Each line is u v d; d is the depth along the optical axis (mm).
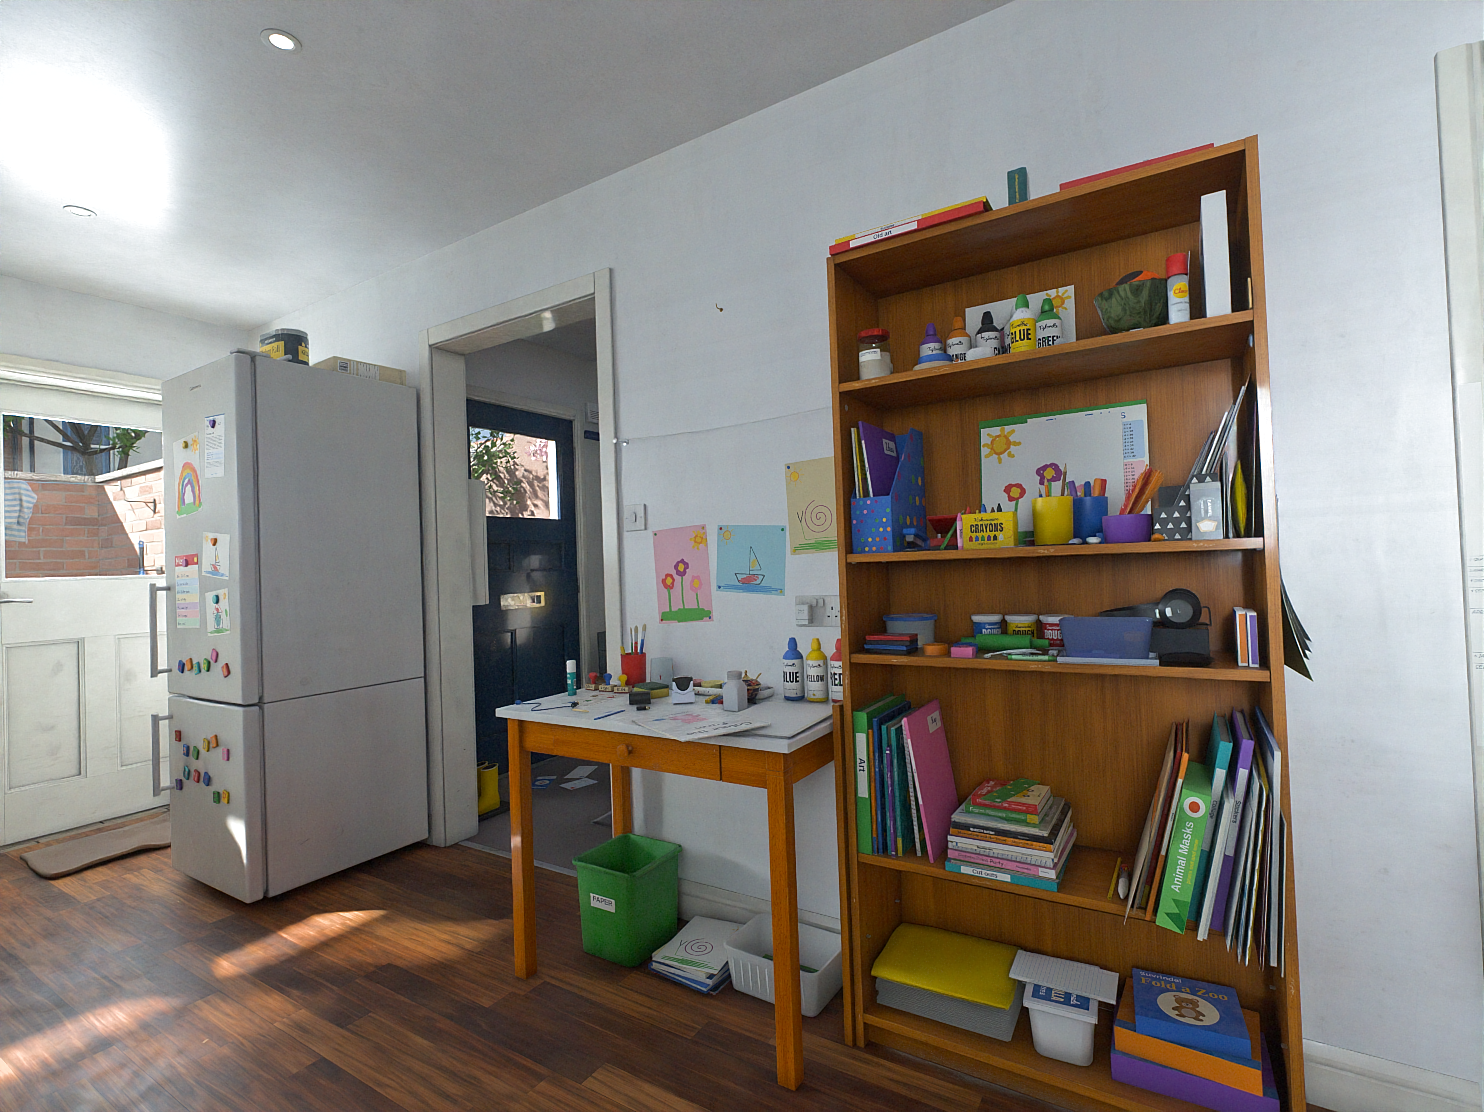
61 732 3179
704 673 2159
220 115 1984
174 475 2581
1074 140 1607
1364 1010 1346
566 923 2182
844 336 1645
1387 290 1325
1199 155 1239
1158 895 1257
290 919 2272
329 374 2584
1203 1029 1297
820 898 1954
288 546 2443
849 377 1660
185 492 2530
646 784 2282
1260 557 1270
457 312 2784
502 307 2618
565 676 4164
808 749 1591
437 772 2835
